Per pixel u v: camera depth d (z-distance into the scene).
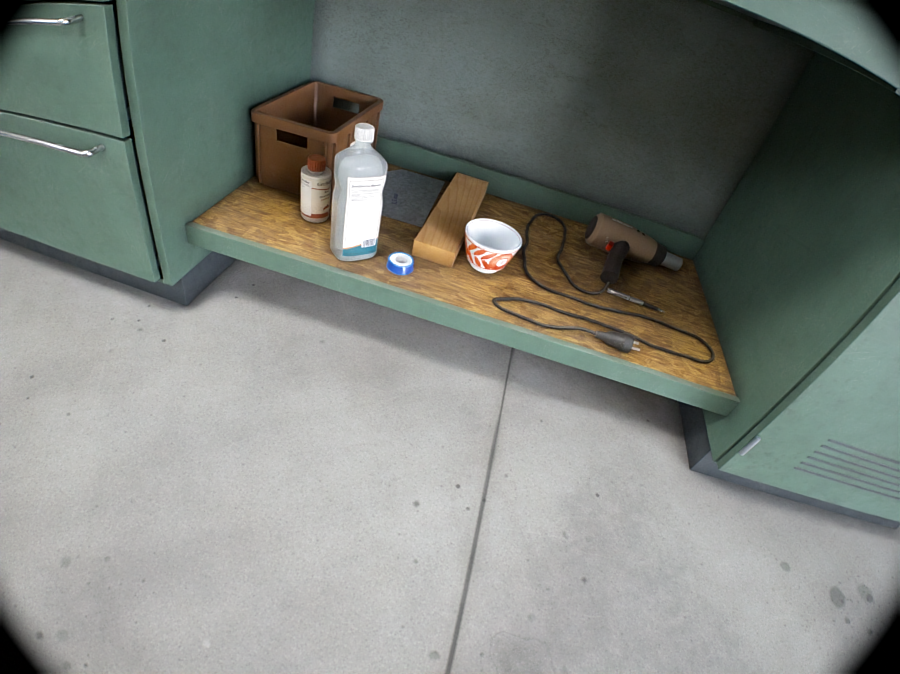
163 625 0.562
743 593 0.763
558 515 0.814
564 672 0.627
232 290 1.052
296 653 0.579
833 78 0.781
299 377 0.915
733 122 1.030
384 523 0.740
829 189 0.738
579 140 1.149
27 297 0.900
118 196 0.752
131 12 0.570
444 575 0.699
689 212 1.195
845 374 0.644
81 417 0.746
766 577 0.794
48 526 0.607
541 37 1.020
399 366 0.992
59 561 0.579
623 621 0.696
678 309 1.030
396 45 1.101
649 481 0.908
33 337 0.834
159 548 0.632
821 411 0.698
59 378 0.787
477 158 1.240
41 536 0.594
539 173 1.227
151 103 0.679
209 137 0.855
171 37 0.664
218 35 0.769
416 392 0.950
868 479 0.769
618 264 1.032
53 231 0.850
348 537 0.711
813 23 0.397
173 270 0.883
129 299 0.963
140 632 0.548
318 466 0.787
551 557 0.755
